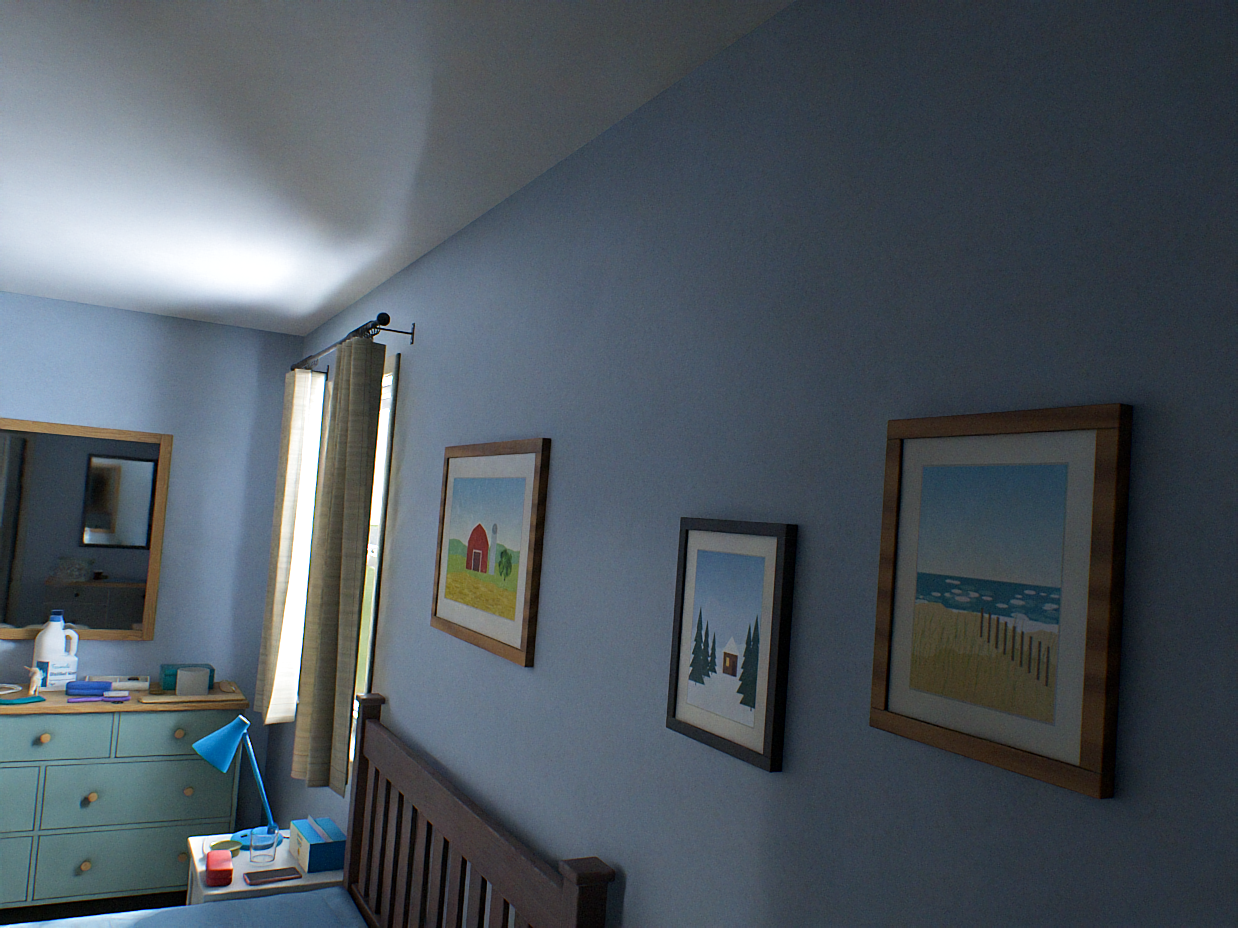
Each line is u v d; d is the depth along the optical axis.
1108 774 0.843
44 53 1.721
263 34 1.588
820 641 1.201
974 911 0.965
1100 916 0.848
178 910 2.340
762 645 1.277
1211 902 0.768
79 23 1.598
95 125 2.052
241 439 4.430
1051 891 0.892
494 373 2.292
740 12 1.409
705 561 1.412
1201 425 0.809
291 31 1.570
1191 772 0.791
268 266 3.211
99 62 1.741
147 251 3.130
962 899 0.979
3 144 2.214
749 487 1.360
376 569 3.010
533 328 2.106
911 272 1.120
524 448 2.036
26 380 4.037
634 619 1.609
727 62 1.510
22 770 3.616
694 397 1.507
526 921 1.731
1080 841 0.871
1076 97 0.945
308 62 1.678
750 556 1.317
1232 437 0.786
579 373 1.881
